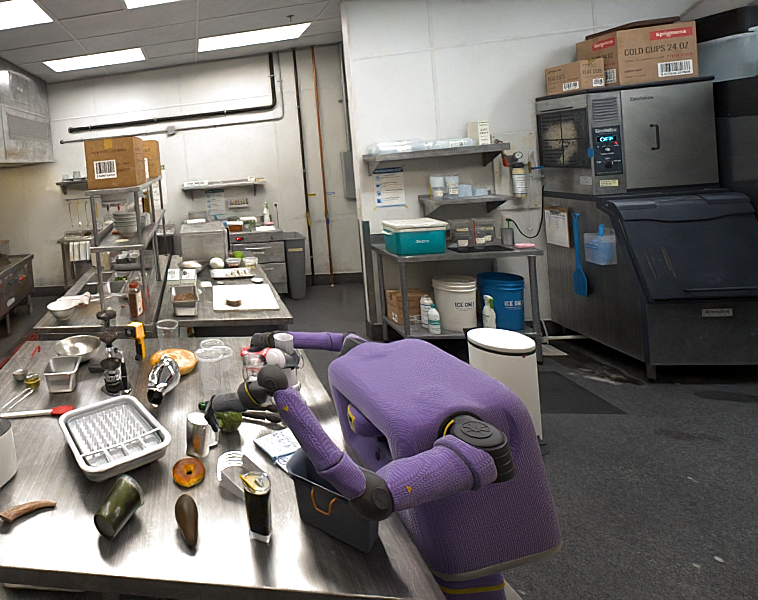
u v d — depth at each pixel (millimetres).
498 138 3748
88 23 3934
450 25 3794
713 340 2851
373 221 3972
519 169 3643
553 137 3520
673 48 3109
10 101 4882
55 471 1411
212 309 2667
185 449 1458
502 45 3728
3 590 1672
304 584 967
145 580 1018
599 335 3283
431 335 3452
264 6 3934
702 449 2343
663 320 2896
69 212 6375
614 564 1782
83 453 1389
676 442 2410
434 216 3878
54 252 6443
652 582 1699
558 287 3622
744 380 2899
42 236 6467
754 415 2562
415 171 3892
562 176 3482
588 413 2719
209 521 1159
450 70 3808
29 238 6506
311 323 4535
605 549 1848
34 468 1435
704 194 3014
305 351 3921
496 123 3760
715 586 1663
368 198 3972
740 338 2824
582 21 3615
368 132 3949
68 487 1334
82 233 6335
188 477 1297
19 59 4925
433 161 3862
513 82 3724
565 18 3636
